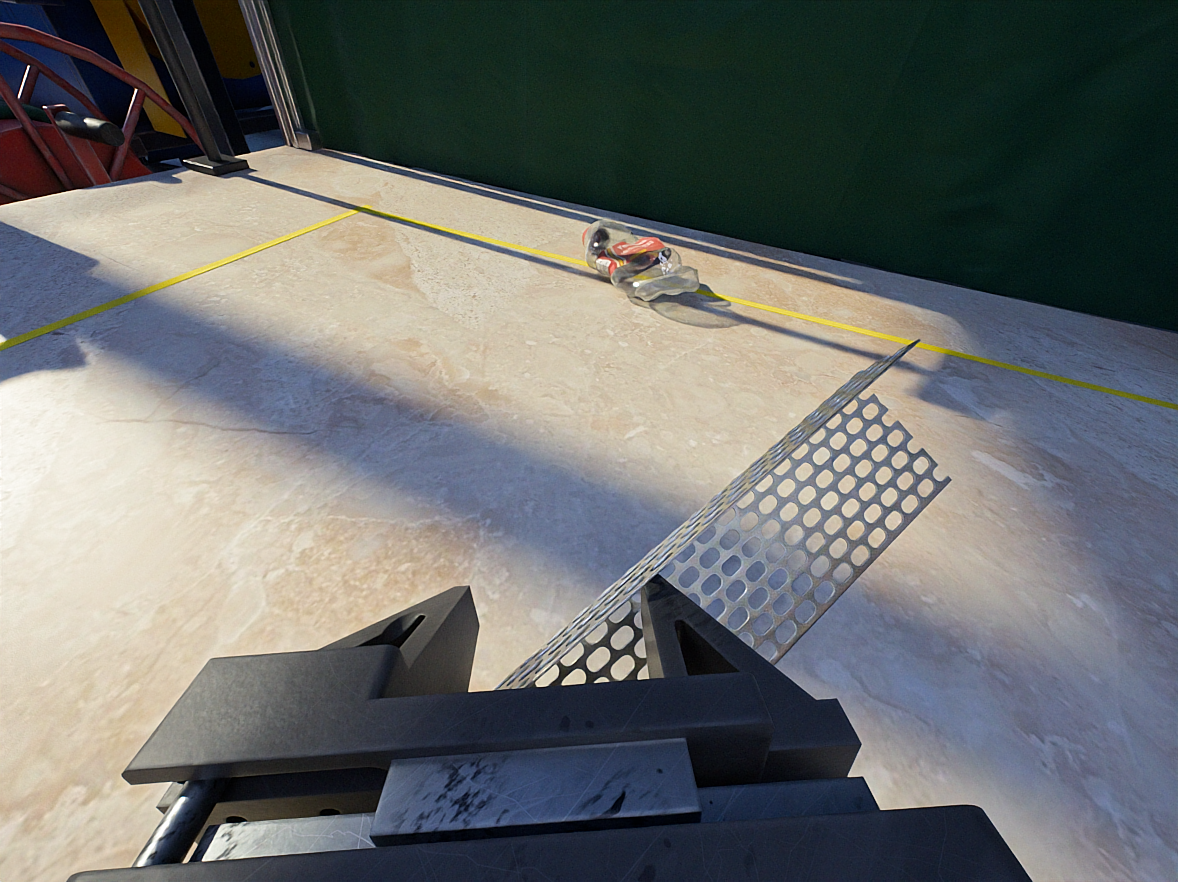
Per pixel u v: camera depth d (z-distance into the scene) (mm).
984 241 577
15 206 528
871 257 632
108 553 236
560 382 377
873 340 479
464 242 571
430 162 772
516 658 216
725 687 62
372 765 60
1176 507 333
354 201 641
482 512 275
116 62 1320
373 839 53
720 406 373
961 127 517
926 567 275
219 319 399
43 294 403
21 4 1183
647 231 659
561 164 695
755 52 537
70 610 214
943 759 201
